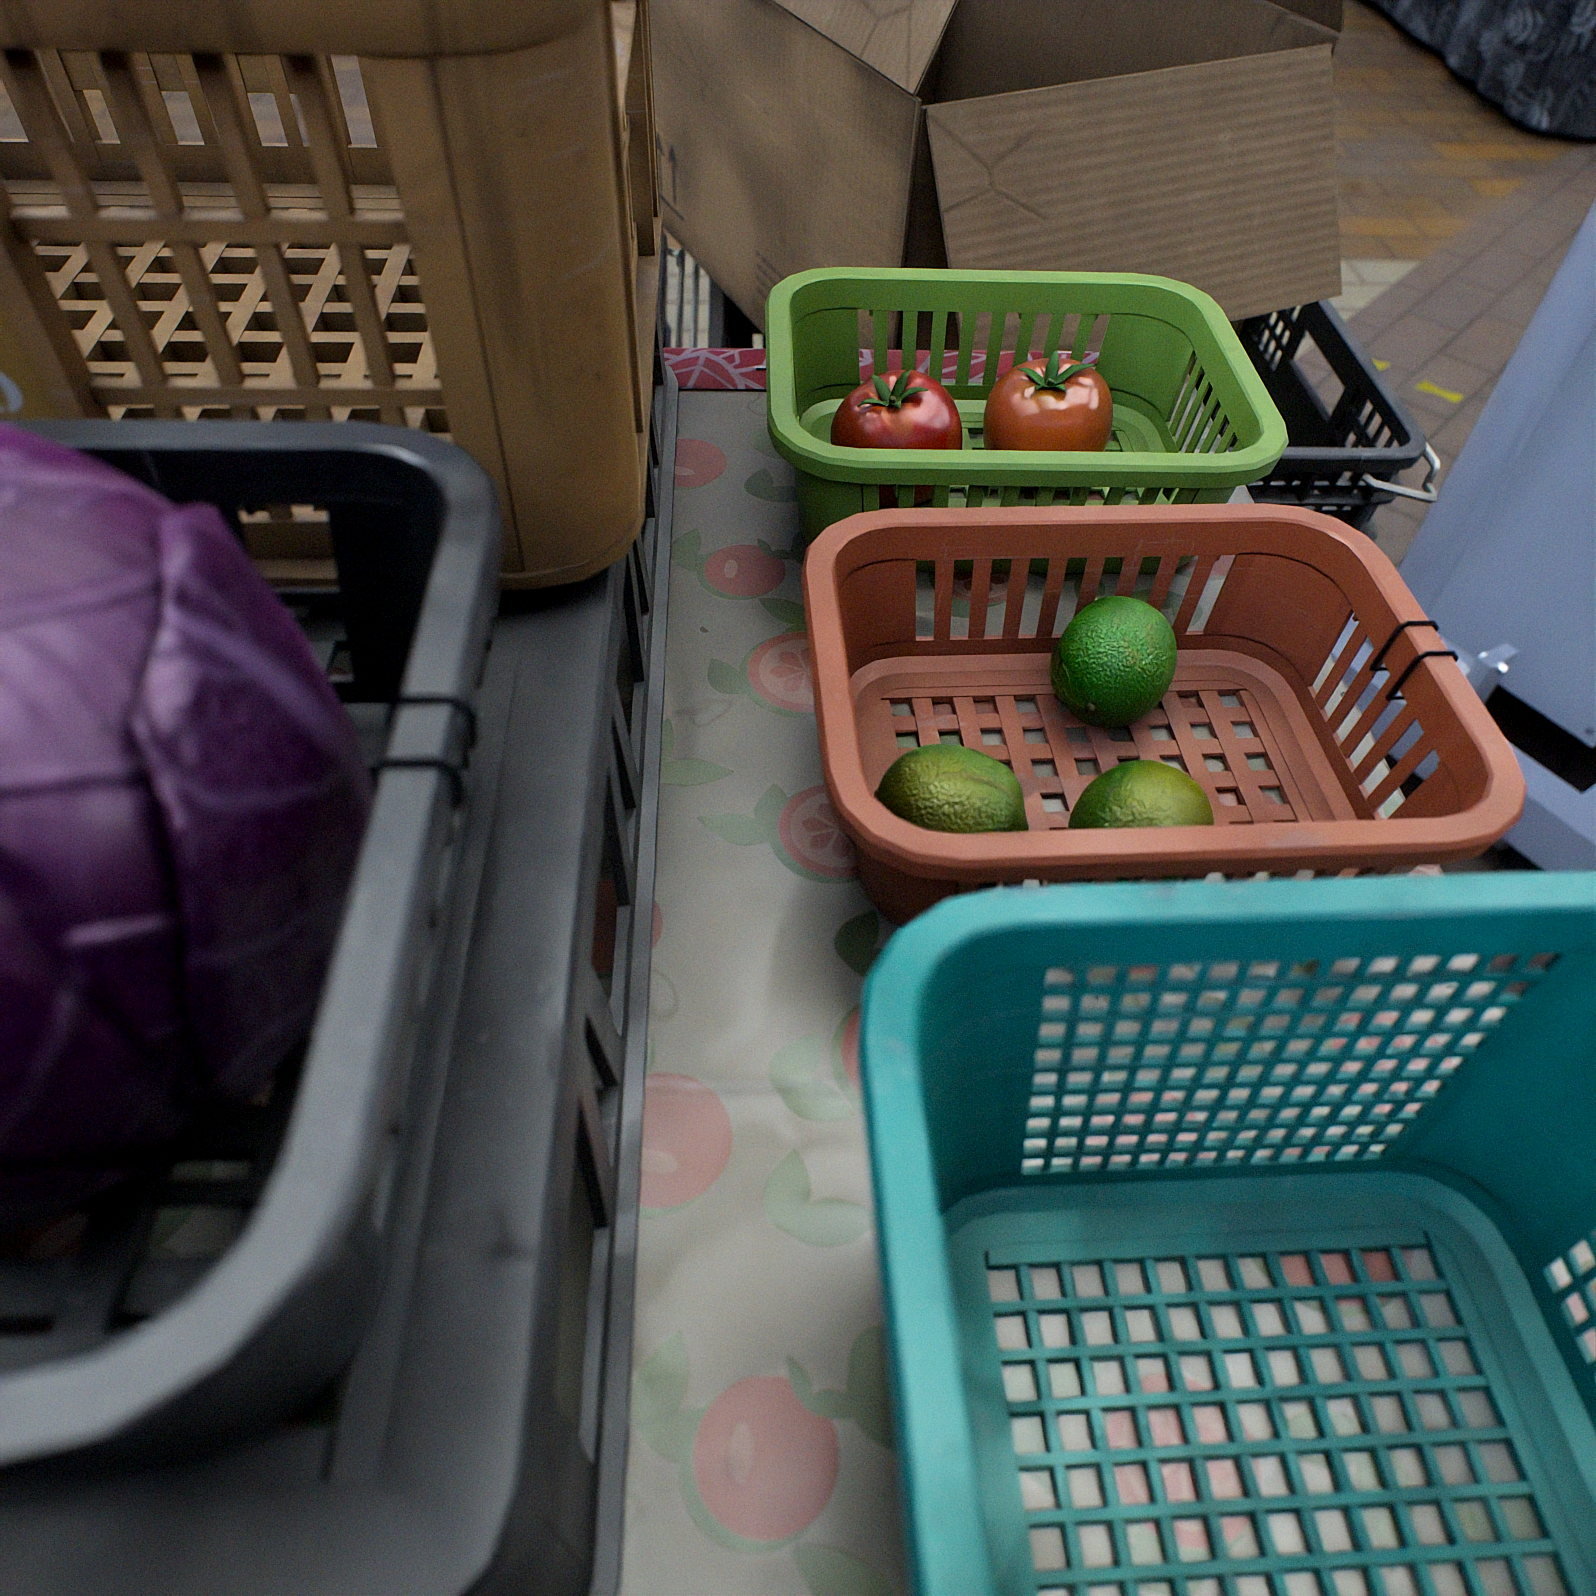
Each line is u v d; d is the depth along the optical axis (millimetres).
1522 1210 324
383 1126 167
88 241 277
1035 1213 335
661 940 397
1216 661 492
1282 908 260
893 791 392
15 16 235
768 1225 334
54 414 306
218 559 200
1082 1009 281
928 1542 178
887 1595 277
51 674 170
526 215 274
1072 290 580
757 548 541
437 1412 215
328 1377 210
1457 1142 329
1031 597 524
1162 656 440
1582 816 1432
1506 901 263
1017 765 451
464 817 295
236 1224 237
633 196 471
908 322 589
